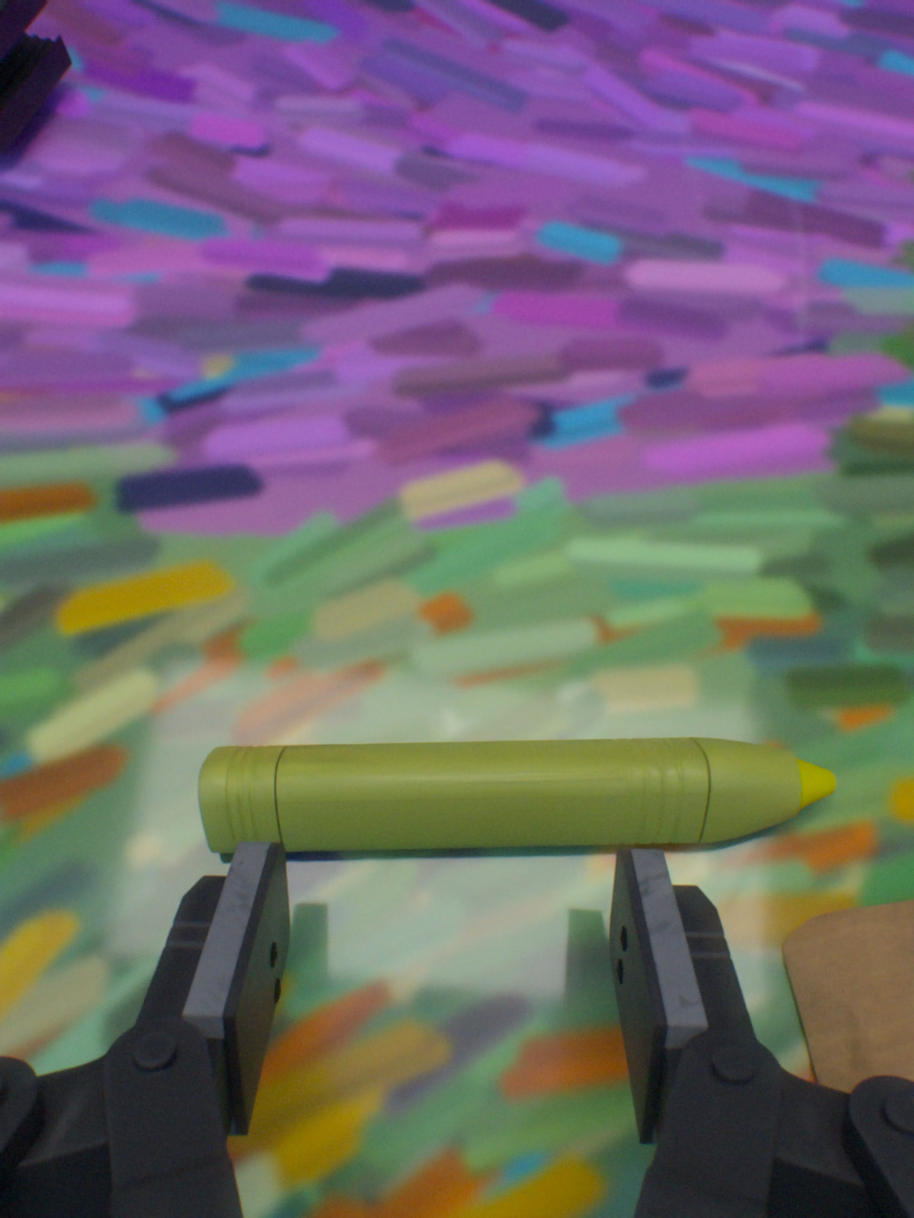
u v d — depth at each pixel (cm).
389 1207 17.4
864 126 27.4
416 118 27.4
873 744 20.7
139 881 19.5
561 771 18.5
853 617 21.8
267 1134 17.8
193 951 14.6
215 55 28.3
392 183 26.5
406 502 22.8
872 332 24.8
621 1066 18.3
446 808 18.5
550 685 21.1
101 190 26.3
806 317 24.9
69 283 25.1
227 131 27.1
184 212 26.0
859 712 21.0
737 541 22.5
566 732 20.7
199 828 19.9
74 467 23.1
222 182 26.4
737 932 19.2
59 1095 12.5
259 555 22.2
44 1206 12.0
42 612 21.7
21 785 20.2
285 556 22.2
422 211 26.1
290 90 27.8
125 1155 11.2
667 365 24.3
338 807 18.4
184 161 26.7
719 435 23.6
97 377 24.0
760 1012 18.7
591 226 26.0
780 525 22.6
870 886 19.6
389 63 28.2
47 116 27.3
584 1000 18.7
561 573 22.1
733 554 22.4
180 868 19.6
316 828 18.7
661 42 28.6
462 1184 17.6
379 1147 17.8
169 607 21.7
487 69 28.1
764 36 28.8
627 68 28.2
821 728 20.8
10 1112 11.7
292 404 23.8
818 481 23.1
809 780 19.1
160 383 24.0
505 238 25.8
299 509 22.7
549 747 19.2
